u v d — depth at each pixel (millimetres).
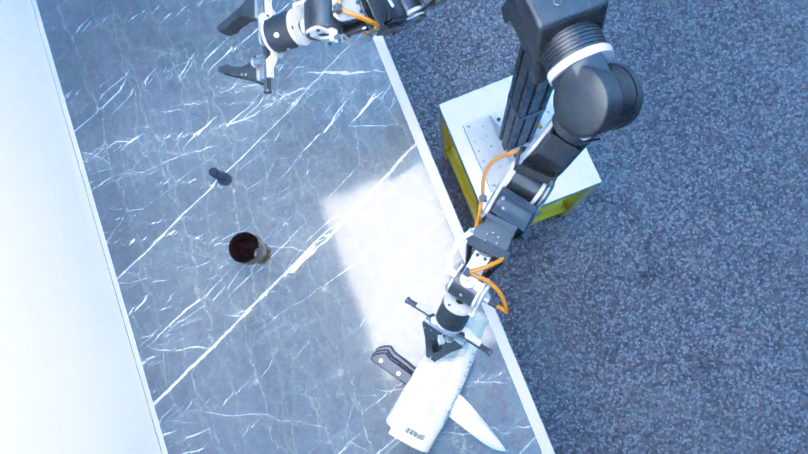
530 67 991
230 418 1225
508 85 1662
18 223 1065
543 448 1170
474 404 1192
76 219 1254
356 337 1233
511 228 1022
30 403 926
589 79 868
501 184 1065
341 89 1327
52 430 949
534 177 1053
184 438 1226
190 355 1254
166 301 1277
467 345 1159
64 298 1110
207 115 1342
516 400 1187
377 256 1258
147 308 1278
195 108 1347
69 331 1087
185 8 1391
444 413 1127
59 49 1399
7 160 1104
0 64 1202
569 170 1608
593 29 895
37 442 909
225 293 1270
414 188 1276
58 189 1231
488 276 1067
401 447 1189
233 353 1247
